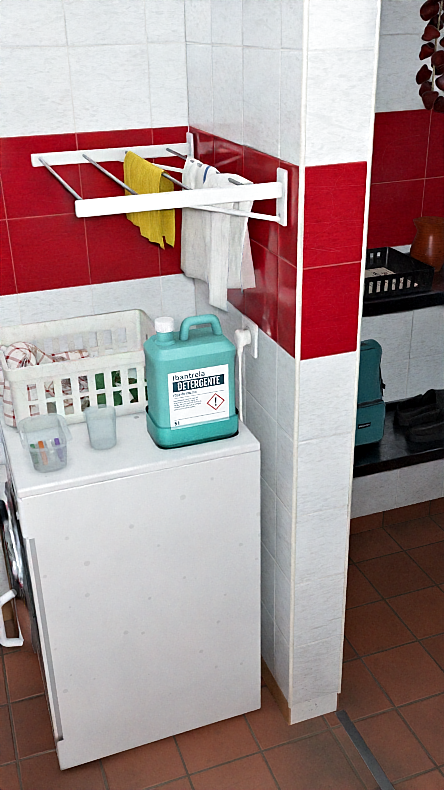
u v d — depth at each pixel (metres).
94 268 2.165
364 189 1.560
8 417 1.889
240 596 1.977
